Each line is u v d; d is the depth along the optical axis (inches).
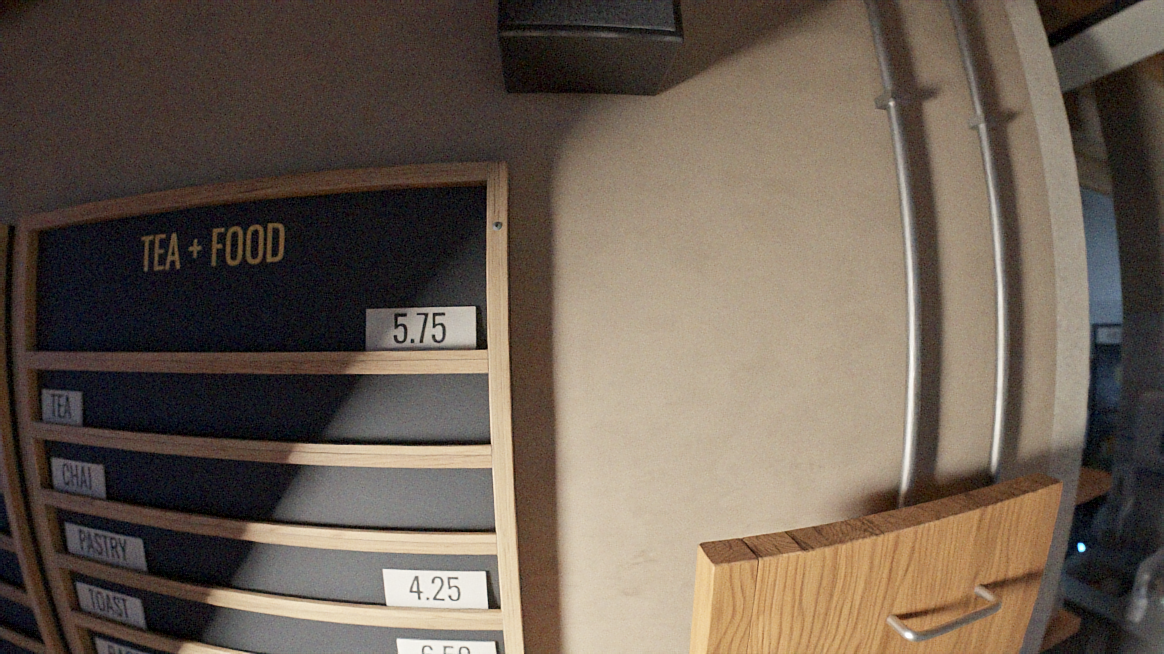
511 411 16.28
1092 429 92.10
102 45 15.44
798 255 17.93
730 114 17.72
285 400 15.99
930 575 13.56
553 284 17.21
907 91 18.44
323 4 16.44
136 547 15.18
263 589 15.85
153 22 15.70
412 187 16.17
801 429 17.96
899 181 17.64
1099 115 55.96
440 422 16.45
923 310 18.44
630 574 17.45
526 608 17.15
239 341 15.84
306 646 15.97
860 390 18.17
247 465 15.85
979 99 17.86
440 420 16.45
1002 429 17.87
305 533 15.35
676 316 17.55
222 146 16.16
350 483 16.19
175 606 15.46
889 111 17.63
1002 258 17.86
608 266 17.36
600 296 17.34
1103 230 104.58
